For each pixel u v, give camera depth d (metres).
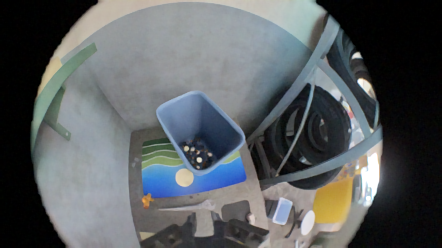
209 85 0.457
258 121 0.885
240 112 0.710
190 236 0.074
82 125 0.188
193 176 0.512
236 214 0.441
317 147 0.675
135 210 0.392
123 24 0.106
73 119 0.141
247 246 0.054
